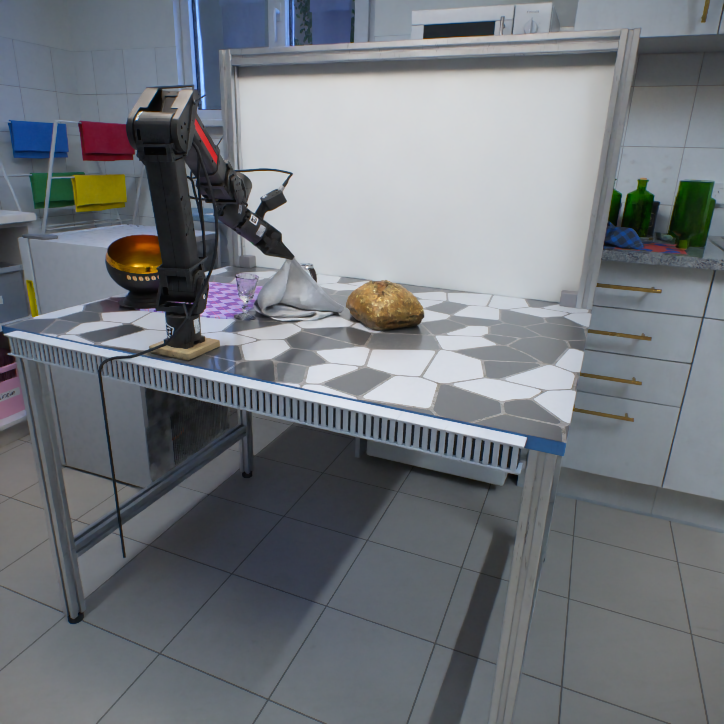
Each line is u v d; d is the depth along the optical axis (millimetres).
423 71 1452
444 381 937
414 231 1588
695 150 1989
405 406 839
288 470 2142
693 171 2010
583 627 1459
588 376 1760
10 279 2182
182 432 2074
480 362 1030
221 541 1741
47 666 1305
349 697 1252
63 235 1913
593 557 1719
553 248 1451
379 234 1634
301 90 1600
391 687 1278
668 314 1661
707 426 1711
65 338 1093
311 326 1216
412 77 1467
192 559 1660
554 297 1486
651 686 1300
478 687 1284
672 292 1638
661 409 1748
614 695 1275
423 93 1468
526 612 860
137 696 1239
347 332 1182
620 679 1315
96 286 1771
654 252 1621
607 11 1711
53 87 2798
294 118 1634
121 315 1255
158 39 2661
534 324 1280
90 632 1400
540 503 797
